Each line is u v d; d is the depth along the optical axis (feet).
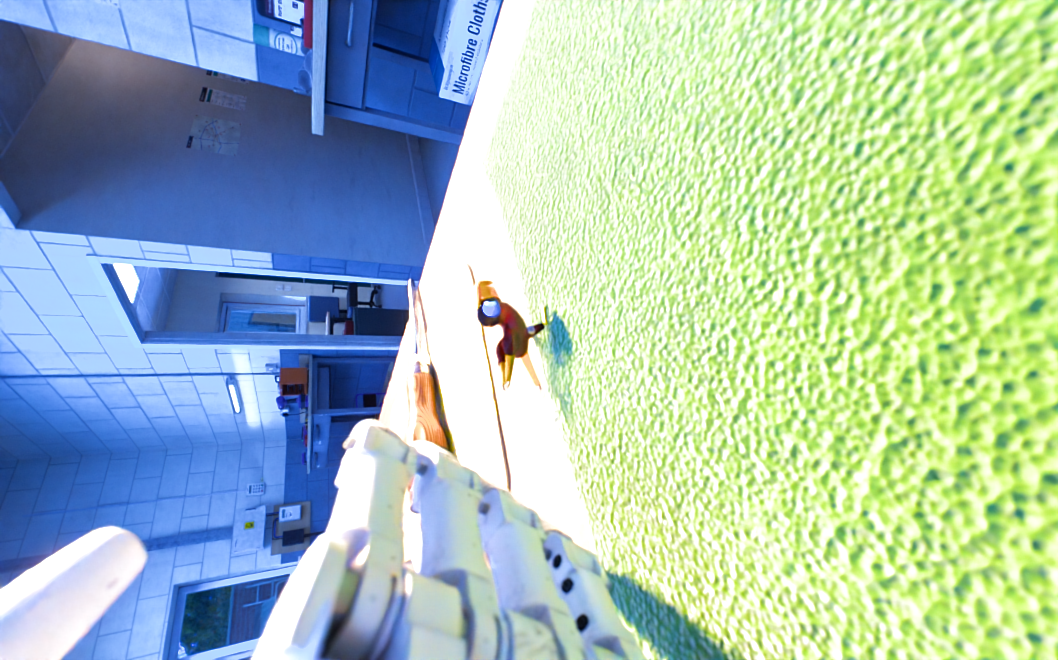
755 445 0.314
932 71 0.227
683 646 0.368
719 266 0.344
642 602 0.413
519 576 0.306
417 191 12.032
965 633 0.211
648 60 0.422
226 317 19.218
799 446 0.286
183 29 5.743
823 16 0.277
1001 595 0.200
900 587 0.234
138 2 5.422
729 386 0.334
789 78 0.296
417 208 11.698
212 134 10.393
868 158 0.253
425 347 1.205
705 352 0.355
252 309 19.959
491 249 0.790
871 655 0.246
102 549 0.231
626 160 0.449
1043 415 0.191
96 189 8.415
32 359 10.035
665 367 0.395
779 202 0.301
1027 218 0.196
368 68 4.798
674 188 0.388
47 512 12.960
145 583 12.886
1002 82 0.204
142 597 12.693
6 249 7.686
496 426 0.739
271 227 9.488
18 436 12.386
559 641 0.260
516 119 0.691
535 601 0.283
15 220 7.407
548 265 0.590
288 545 14.609
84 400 11.734
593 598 0.334
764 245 0.310
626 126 0.450
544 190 0.607
